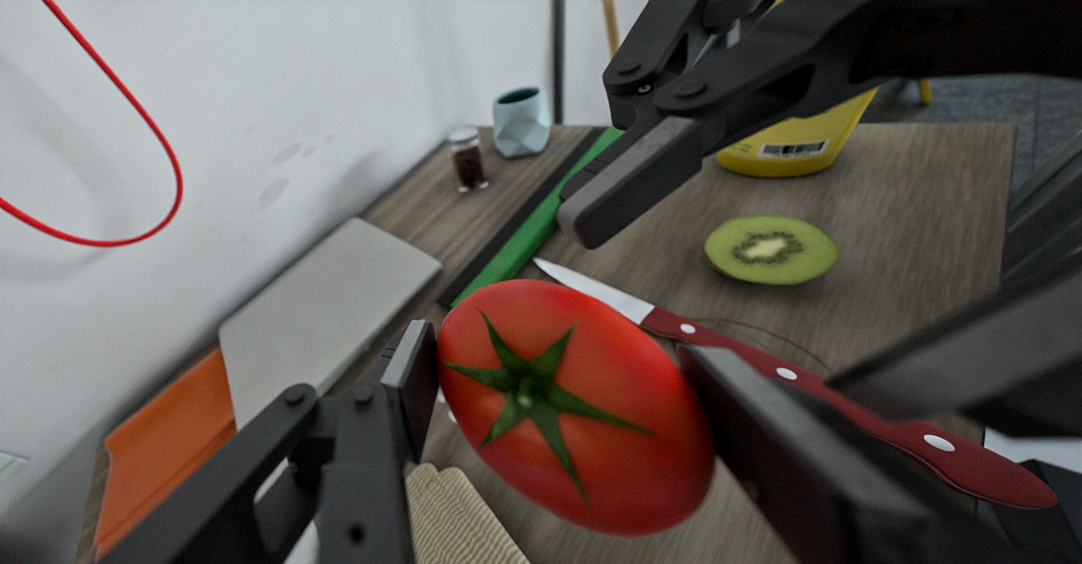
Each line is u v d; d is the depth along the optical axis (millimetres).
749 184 276
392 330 326
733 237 218
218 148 393
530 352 69
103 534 288
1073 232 323
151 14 318
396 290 340
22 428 360
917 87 1012
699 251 252
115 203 348
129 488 315
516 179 429
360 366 310
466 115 655
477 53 618
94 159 326
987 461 130
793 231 203
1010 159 209
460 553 175
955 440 137
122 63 317
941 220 201
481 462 210
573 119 955
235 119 395
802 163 255
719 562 144
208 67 361
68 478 406
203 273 429
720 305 218
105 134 325
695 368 60
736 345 192
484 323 79
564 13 718
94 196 335
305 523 62
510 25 651
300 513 62
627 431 55
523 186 411
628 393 56
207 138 382
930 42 56
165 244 390
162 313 413
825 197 241
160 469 317
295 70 420
